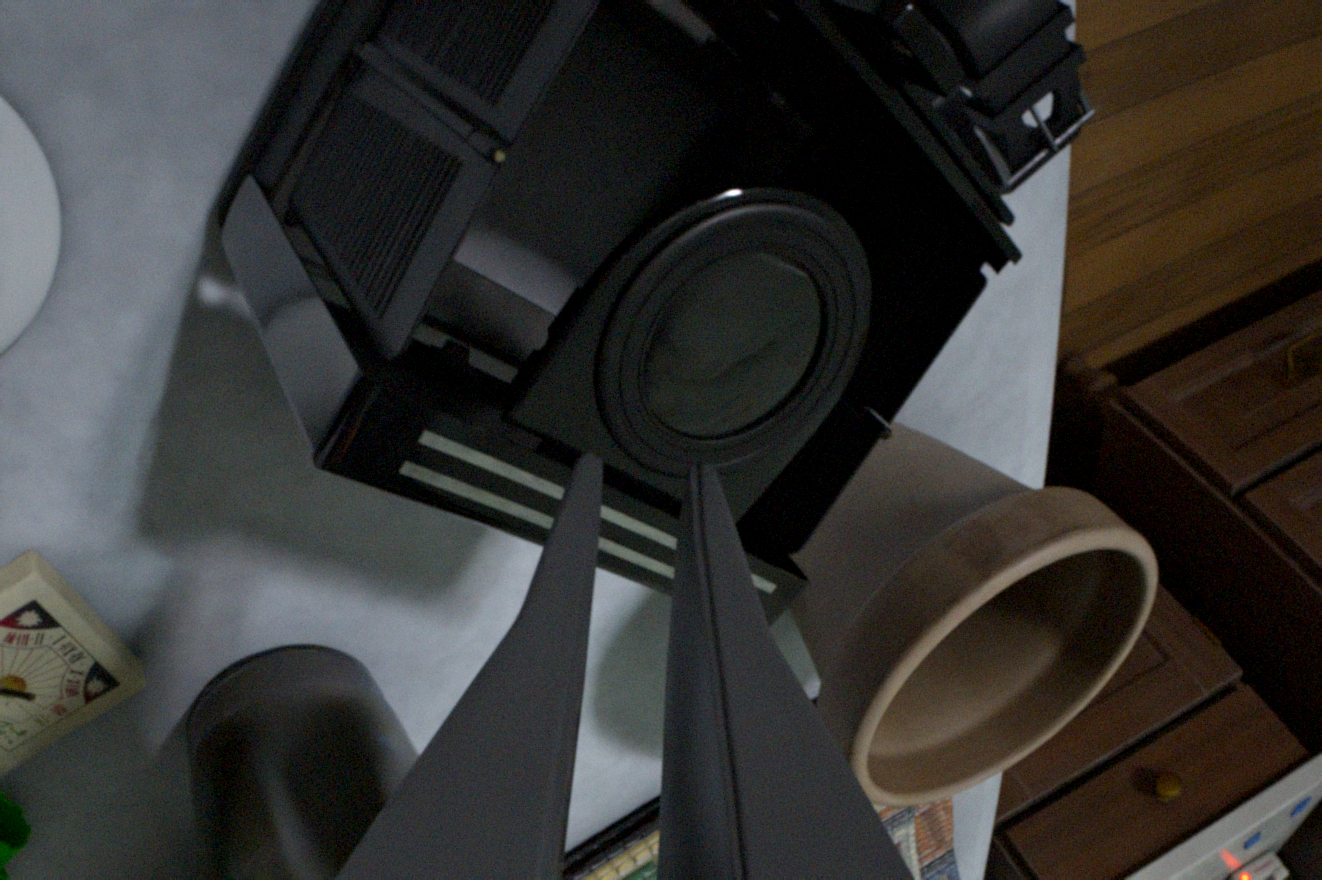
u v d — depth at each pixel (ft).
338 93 0.488
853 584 0.861
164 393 0.658
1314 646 3.182
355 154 0.448
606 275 0.403
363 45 0.450
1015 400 1.023
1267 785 3.204
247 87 0.507
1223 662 3.420
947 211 0.539
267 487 0.765
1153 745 3.408
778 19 0.407
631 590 1.070
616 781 1.380
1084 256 3.358
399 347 0.397
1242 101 2.883
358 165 0.446
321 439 0.410
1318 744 3.448
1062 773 3.494
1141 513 3.822
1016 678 1.039
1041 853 3.416
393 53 0.433
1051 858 3.396
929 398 0.974
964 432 1.040
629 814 1.462
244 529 0.789
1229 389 3.343
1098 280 3.493
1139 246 3.396
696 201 0.387
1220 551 3.442
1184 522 3.565
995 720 1.054
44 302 0.563
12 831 0.923
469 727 0.285
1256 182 3.263
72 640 0.758
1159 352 4.003
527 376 0.438
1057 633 0.991
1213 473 3.260
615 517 0.506
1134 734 3.449
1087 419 4.241
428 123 0.398
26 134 0.461
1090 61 2.598
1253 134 3.037
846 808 0.279
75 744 0.901
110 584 0.774
